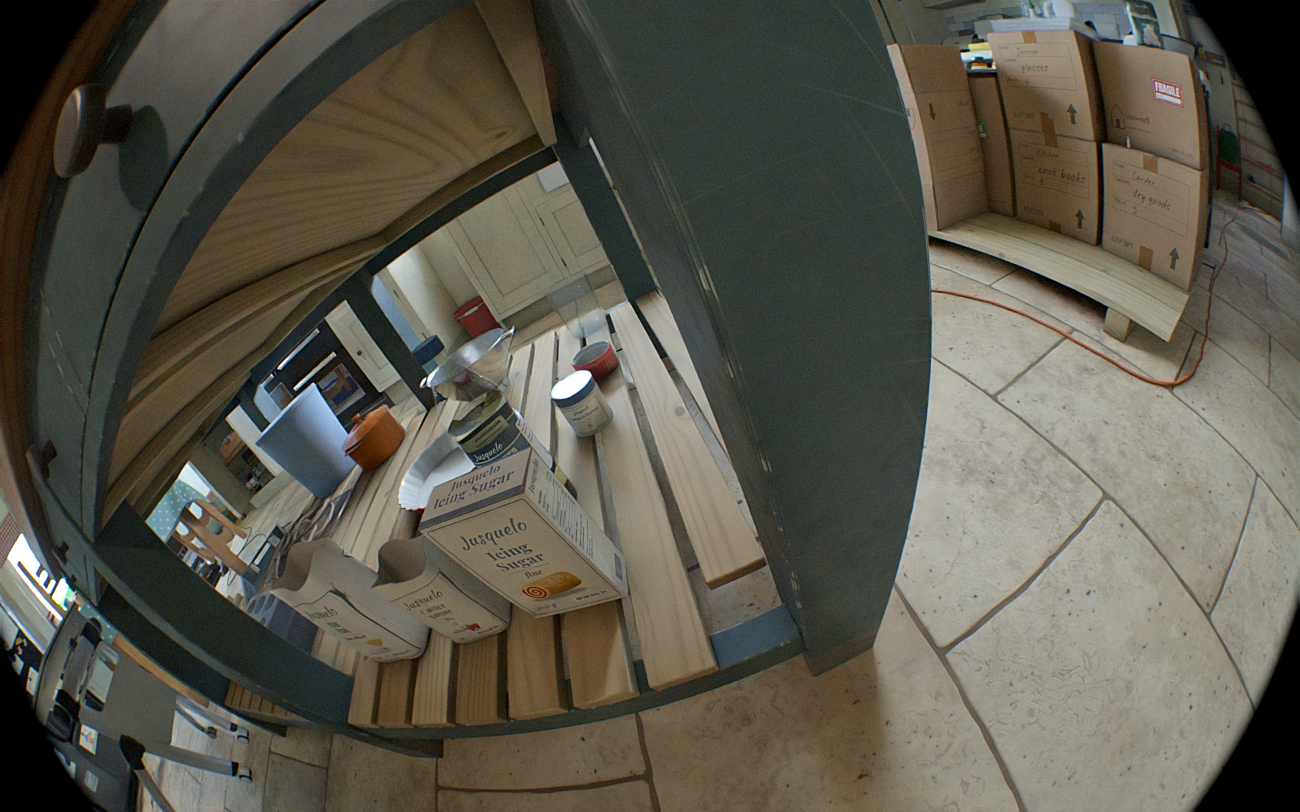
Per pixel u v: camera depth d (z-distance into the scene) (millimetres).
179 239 58
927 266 108
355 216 284
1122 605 189
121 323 54
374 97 114
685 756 365
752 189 88
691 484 461
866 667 367
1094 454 354
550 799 350
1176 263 259
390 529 659
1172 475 211
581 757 400
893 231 100
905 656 351
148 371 97
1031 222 755
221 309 166
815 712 351
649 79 69
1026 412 493
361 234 370
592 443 613
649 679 292
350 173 182
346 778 391
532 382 900
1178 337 293
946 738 242
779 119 78
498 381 903
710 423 533
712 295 103
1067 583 274
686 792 322
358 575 353
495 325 2249
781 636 296
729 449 231
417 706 326
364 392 2012
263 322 350
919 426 152
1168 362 300
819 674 382
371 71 92
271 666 269
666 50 65
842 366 124
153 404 163
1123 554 229
